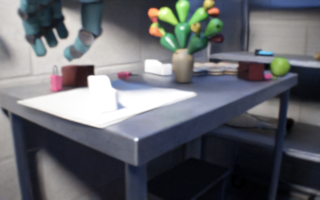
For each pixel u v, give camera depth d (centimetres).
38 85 73.1
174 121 42.1
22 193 72.3
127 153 36.6
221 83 75.2
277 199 165.2
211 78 83.9
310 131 134.8
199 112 46.9
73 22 83.7
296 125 144.9
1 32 67.6
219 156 175.4
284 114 99.3
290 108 162.4
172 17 72.0
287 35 156.5
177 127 41.5
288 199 164.3
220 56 125.2
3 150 72.5
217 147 171.1
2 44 68.4
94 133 40.7
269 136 129.6
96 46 91.8
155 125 40.3
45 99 55.3
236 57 120.4
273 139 125.6
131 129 38.6
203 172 113.6
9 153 74.0
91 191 99.1
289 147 115.6
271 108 170.6
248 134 133.0
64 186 89.6
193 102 53.9
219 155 175.2
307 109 155.5
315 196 148.4
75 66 69.9
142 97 57.1
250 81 79.0
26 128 77.1
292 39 155.0
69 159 89.9
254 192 175.0
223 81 78.5
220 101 54.7
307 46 149.8
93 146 41.4
